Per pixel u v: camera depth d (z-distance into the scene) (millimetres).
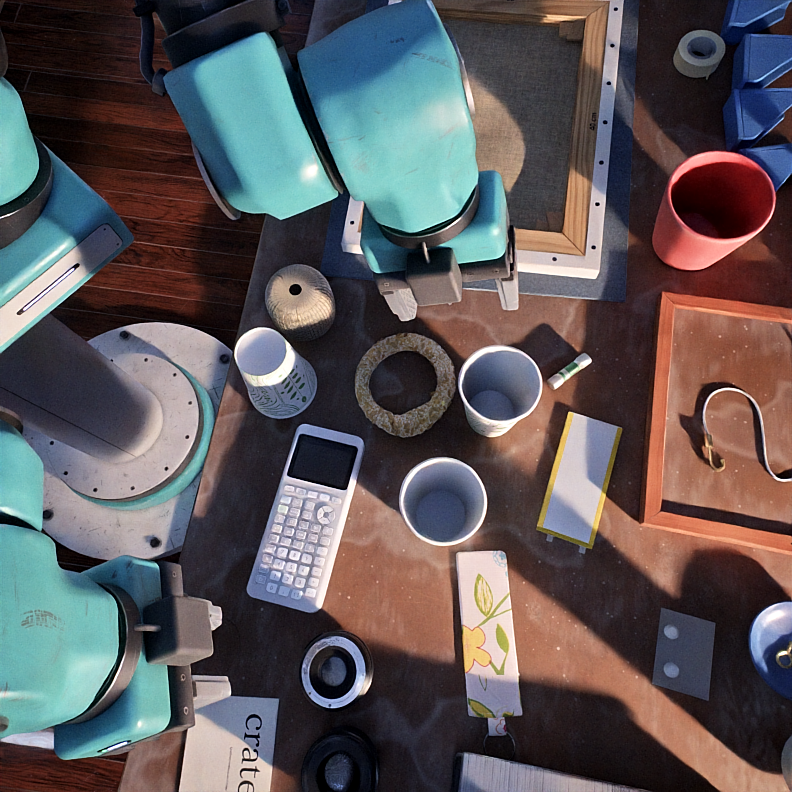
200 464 1469
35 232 790
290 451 745
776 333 756
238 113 345
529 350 782
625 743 651
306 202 382
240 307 1667
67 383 1079
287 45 1917
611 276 801
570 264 787
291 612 704
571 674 671
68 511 1478
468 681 672
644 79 892
